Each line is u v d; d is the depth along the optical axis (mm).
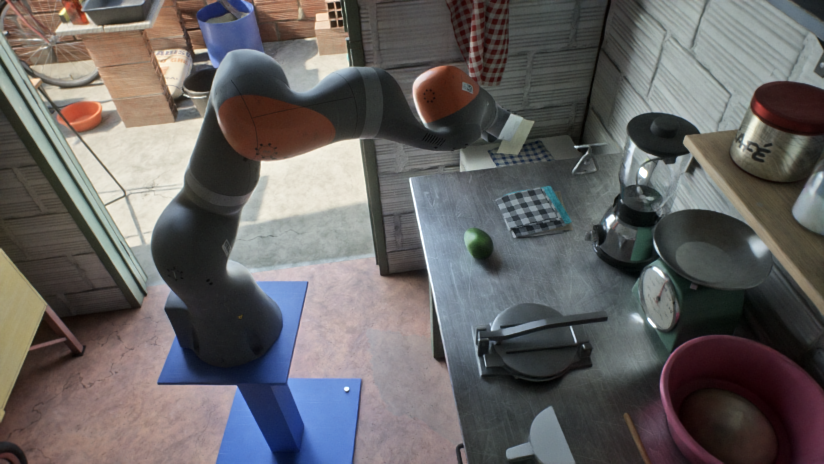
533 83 1929
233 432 2005
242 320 1368
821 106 884
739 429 1026
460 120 1093
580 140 2341
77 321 2403
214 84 961
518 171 1687
